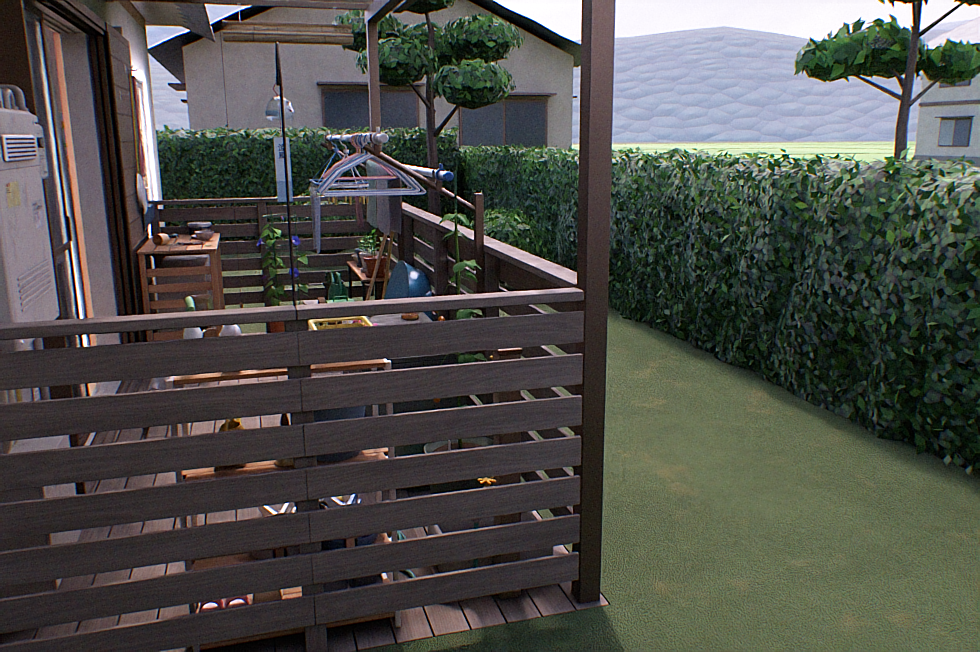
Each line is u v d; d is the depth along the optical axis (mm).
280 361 2220
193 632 2314
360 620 2548
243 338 2178
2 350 2125
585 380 2536
